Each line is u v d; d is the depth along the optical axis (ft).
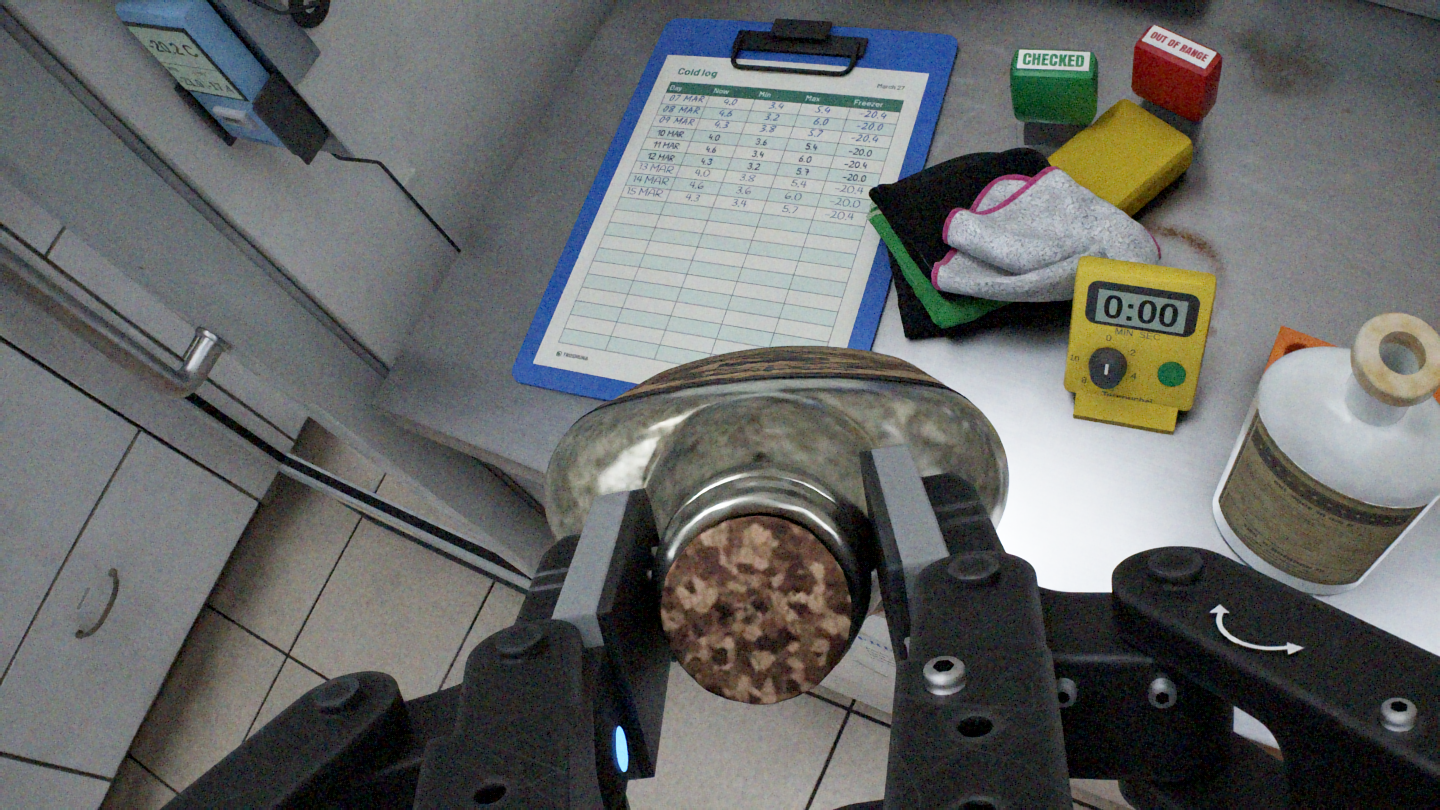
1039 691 0.243
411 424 2.324
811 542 0.389
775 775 4.649
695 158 2.374
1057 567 1.793
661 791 4.747
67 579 4.562
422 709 0.350
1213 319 1.905
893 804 0.217
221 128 1.901
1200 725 0.303
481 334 2.332
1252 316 1.887
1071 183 1.946
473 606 5.396
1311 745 0.242
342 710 0.322
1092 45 2.246
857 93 2.336
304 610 5.654
